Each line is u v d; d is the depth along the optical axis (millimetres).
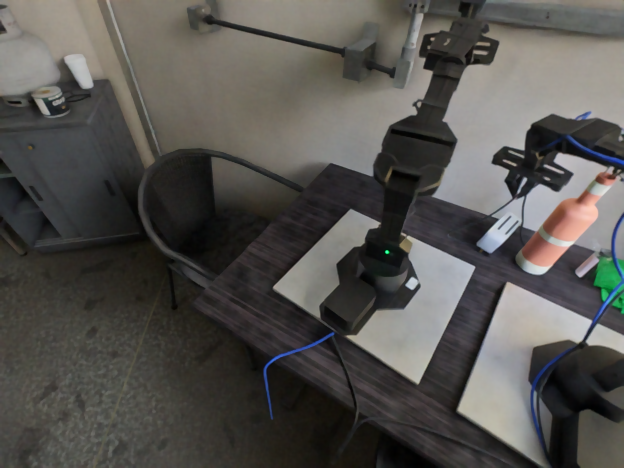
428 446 587
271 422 1249
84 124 1363
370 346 706
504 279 848
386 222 596
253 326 754
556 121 588
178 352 1445
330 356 704
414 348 703
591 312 780
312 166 1371
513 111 862
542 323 745
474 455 577
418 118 491
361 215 1005
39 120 1348
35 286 1695
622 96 732
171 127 1740
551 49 747
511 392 640
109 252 1861
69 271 1765
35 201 1610
